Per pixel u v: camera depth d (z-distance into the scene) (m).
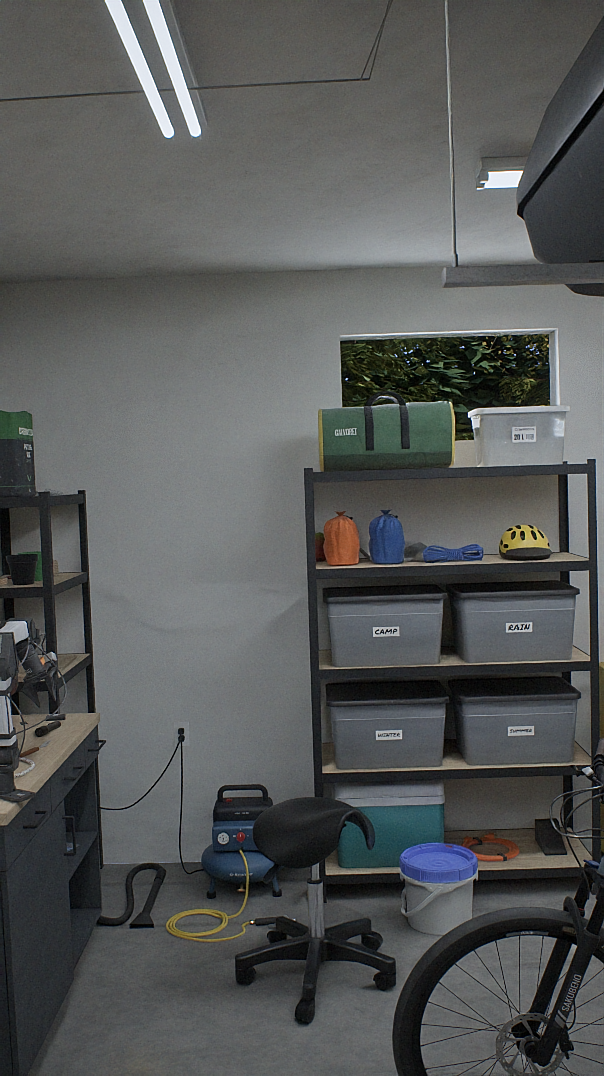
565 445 4.580
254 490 4.615
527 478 4.591
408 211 3.595
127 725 4.686
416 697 4.221
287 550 4.628
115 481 4.623
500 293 4.546
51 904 3.158
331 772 4.188
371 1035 3.172
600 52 1.298
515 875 4.187
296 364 4.579
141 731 4.687
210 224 3.686
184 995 3.465
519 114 2.648
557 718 4.182
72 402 4.606
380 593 4.267
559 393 4.567
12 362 4.600
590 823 4.677
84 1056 3.099
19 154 2.832
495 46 2.217
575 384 4.563
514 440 4.207
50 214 3.469
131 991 3.503
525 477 4.591
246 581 4.639
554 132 1.516
